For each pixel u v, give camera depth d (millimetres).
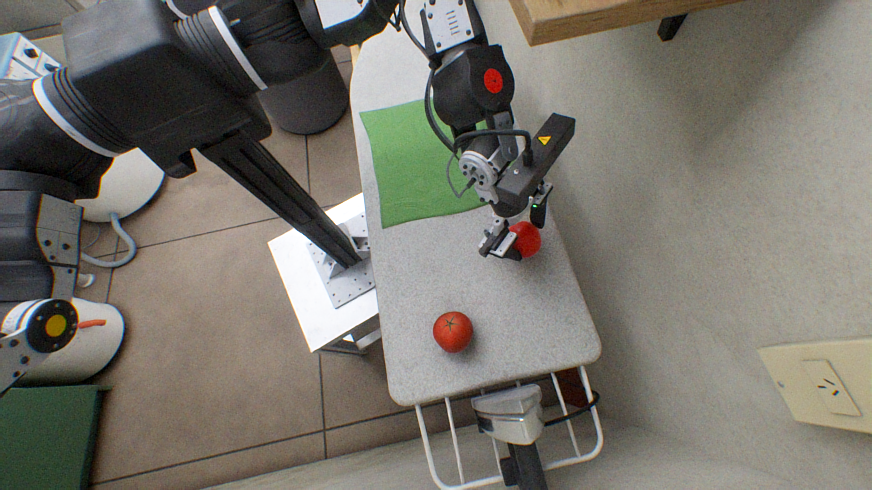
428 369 539
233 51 386
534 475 360
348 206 1131
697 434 530
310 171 1769
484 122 719
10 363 317
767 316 365
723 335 432
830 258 293
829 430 326
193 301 1537
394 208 654
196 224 1692
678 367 540
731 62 341
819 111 277
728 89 351
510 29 966
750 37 318
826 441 332
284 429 1311
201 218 1703
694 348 493
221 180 1785
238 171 548
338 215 1120
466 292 583
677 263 488
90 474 1296
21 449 1080
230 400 1365
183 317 1511
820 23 263
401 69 796
